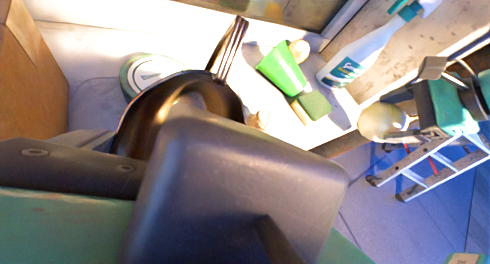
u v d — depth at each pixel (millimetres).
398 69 466
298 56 443
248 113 324
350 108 517
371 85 522
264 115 264
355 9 500
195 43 356
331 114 452
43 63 157
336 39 579
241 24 69
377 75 506
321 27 554
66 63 226
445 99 273
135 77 221
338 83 493
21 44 128
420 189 1641
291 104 386
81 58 237
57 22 248
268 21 434
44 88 153
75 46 242
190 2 322
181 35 343
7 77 110
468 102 248
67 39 242
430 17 403
